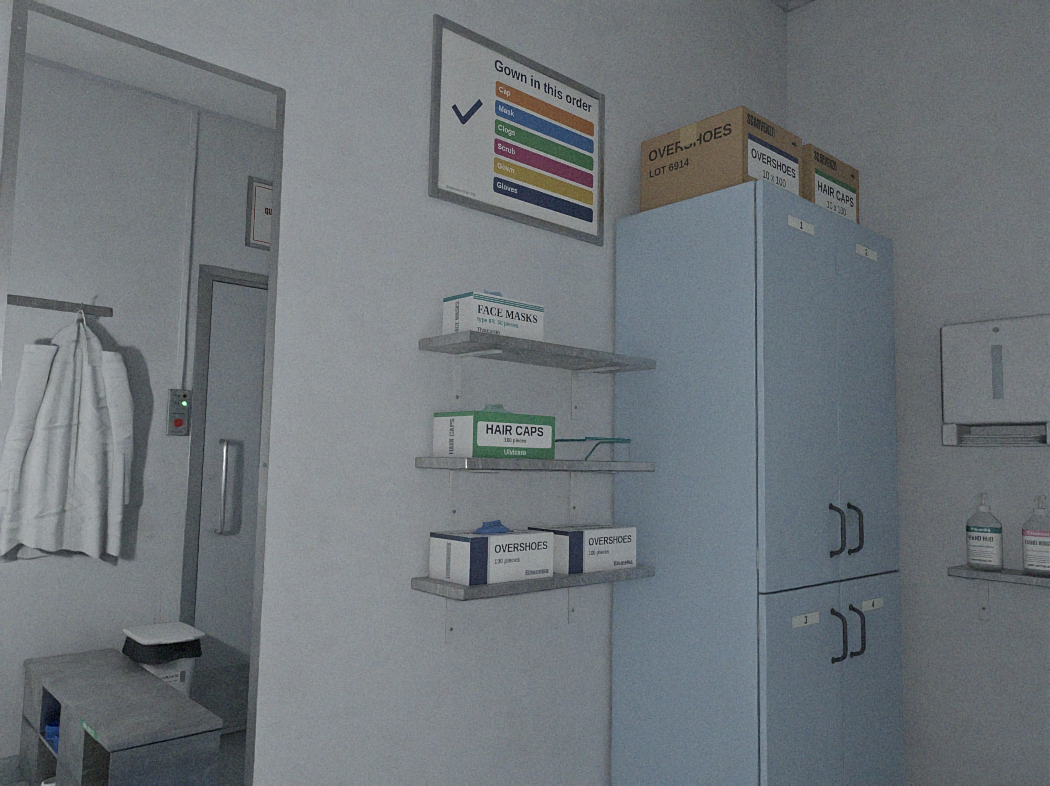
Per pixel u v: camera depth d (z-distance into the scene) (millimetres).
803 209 1828
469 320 1544
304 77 1470
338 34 1523
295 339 1431
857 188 2179
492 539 1521
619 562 1763
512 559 1553
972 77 2239
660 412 1874
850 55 2515
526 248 1827
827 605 1808
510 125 1804
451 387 1662
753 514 1671
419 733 1565
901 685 2043
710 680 1720
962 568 2066
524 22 1860
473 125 1731
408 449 1582
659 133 2188
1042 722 2005
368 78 1564
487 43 1763
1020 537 2069
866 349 2009
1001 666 2081
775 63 2631
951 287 2240
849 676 1860
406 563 1565
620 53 2092
